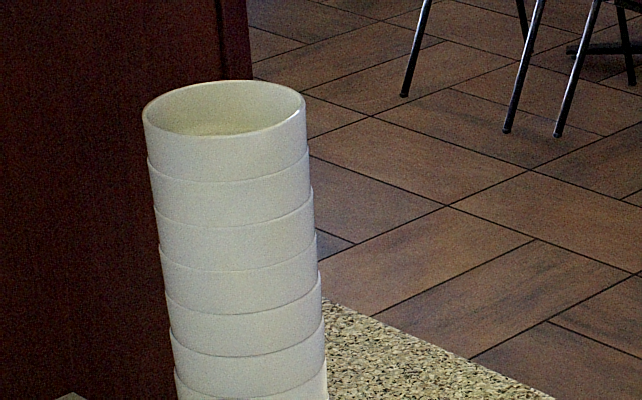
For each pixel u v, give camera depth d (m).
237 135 1.543
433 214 4.608
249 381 1.648
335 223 4.571
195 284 1.610
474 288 4.229
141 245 1.806
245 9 1.803
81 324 1.781
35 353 1.750
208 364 1.645
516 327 4.051
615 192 4.709
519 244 4.438
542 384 3.819
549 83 5.445
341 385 2.063
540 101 5.311
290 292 1.632
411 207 4.650
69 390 1.794
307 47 5.785
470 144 5.024
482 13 6.058
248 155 1.554
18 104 1.654
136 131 1.760
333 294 4.216
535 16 5.030
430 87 5.435
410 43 5.799
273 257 1.606
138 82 1.744
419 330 4.047
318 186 4.784
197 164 1.553
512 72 5.538
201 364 1.649
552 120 5.179
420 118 5.209
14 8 1.621
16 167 1.672
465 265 4.339
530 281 4.255
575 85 5.024
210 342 1.634
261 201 1.578
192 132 1.664
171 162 1.564
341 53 5.726
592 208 4.621
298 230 1.617
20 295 1.718
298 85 5.474
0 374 1.728
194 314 1.626
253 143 1.552
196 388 1.667
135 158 1.769
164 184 1.581
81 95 1.701
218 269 1.598
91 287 1.776
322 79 5.517
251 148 1.553
